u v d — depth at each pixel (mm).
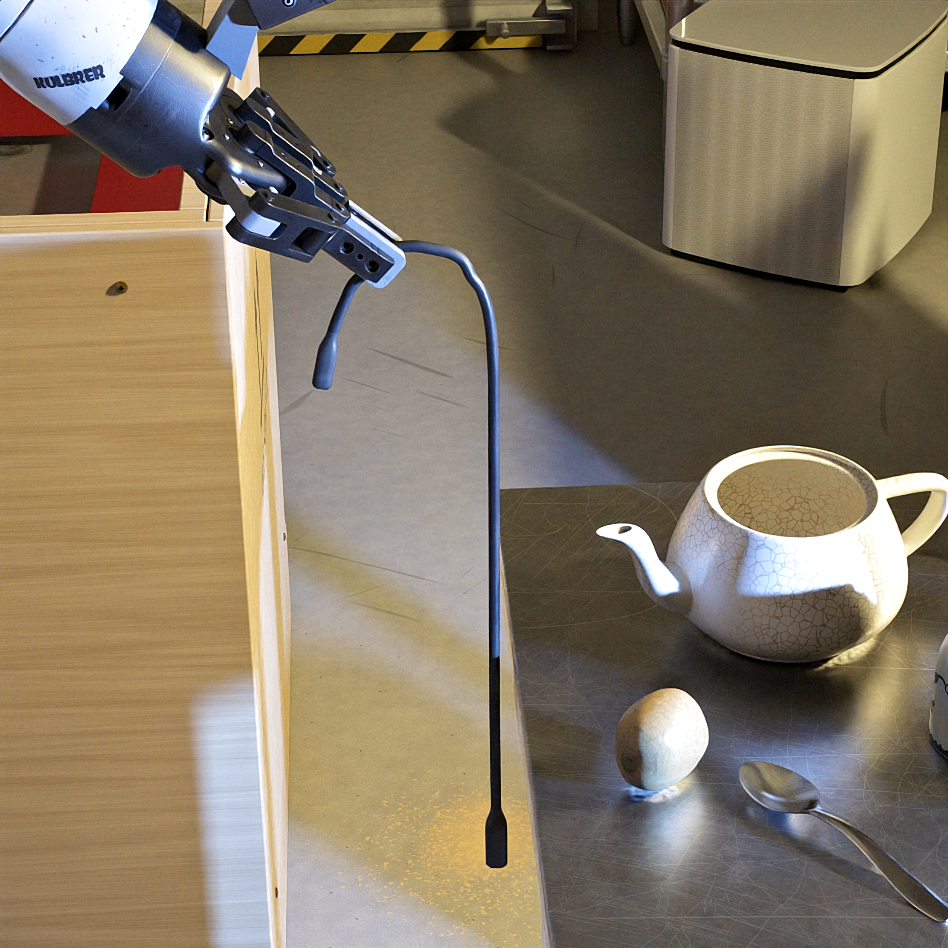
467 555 2660
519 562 1353
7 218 1545
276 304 3237
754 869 1113
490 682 1283
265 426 2056
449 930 2105
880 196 3209
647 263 3343
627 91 3944
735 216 3264
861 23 3234
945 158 3673
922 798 1159
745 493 1326
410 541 2688
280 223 1085
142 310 1555
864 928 1076
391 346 3121
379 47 4109
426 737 2358
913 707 1226
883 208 3230
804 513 1335
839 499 1317
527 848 2204
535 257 3365
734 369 3054
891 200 3248
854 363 3066
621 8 4104
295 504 2763
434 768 2313
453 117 3847
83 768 1734
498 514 1231
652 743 1138
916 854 1121
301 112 3873
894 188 3246
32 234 1525
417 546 2678
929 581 1332
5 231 1527
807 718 1218
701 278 3298
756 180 3222
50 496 1620
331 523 2724
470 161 3682
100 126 1072
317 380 1186
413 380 3036
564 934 1074
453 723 2379
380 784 2292
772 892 1098
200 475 1619
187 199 1570
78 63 1051
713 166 3249
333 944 2090
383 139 3766
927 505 1302
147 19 1063
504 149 3724
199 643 1686
